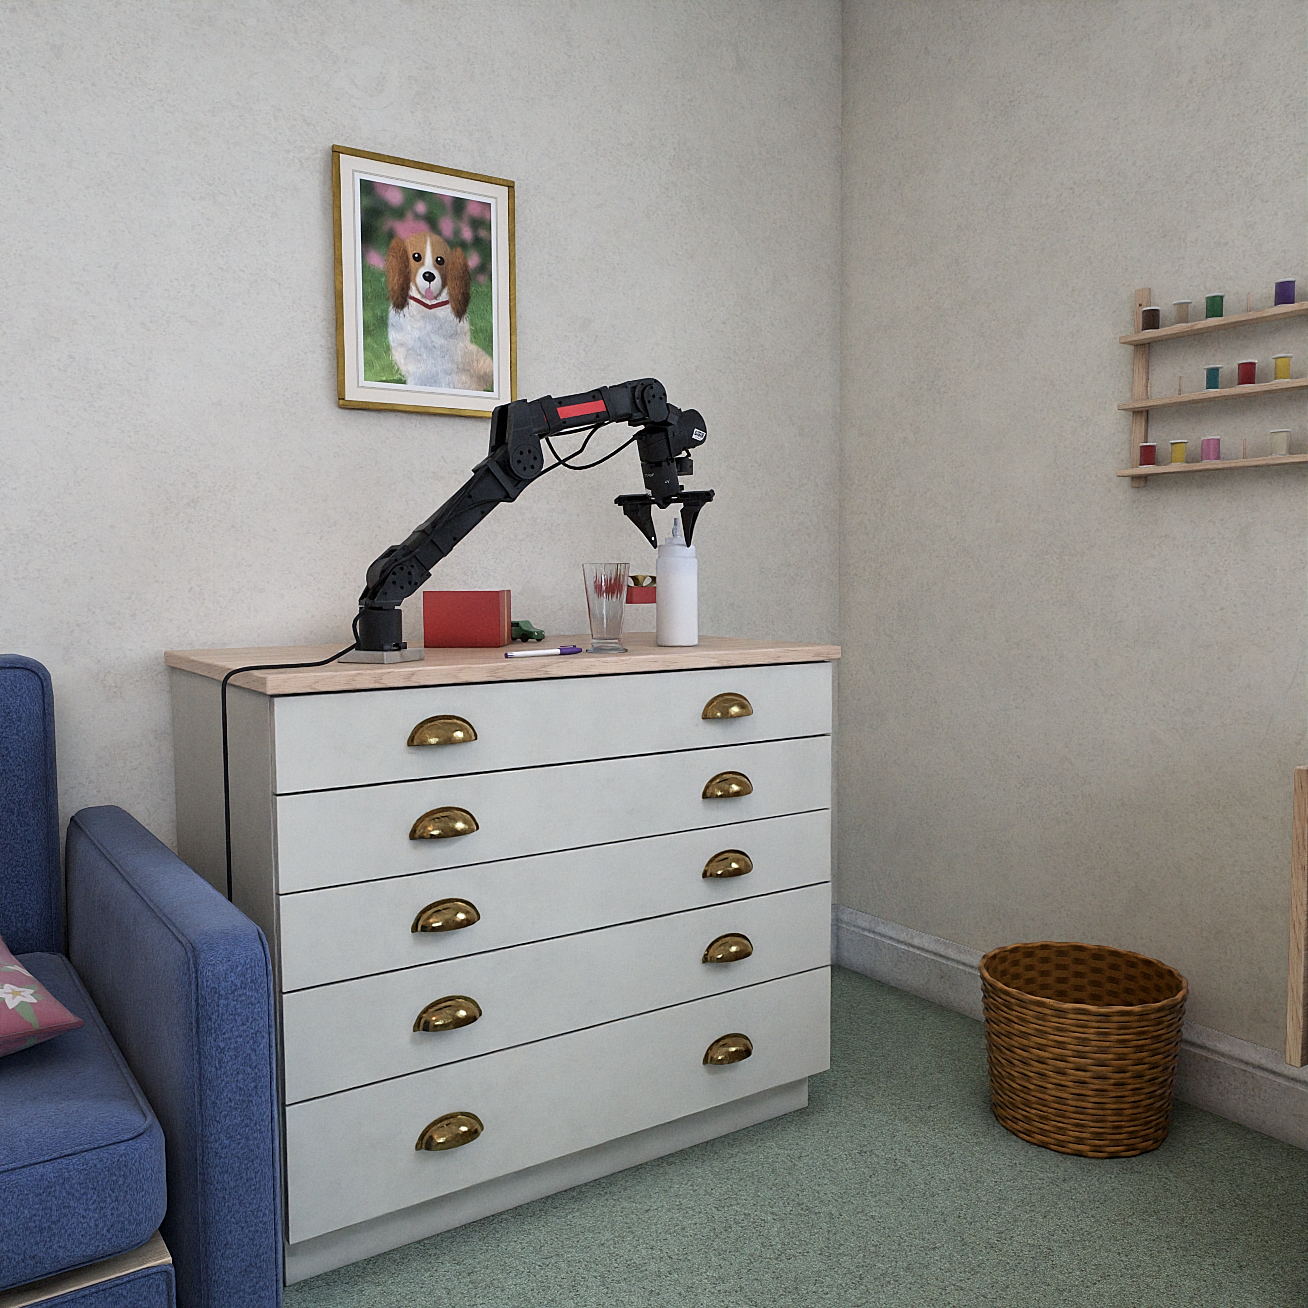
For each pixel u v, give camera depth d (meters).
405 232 2.171
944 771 2.602
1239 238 2.002
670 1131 1.953
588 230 2.412
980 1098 2.155
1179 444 2.058
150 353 1.955
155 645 1.984
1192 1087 2.122
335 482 2.143
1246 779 2.033
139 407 1.950
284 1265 1.596
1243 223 1.995
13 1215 1.078
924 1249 1.677
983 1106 2.123
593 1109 1.804
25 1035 1.236
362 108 2.133
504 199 2.280
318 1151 1.560
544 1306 1.551
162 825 2.006
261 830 1.560
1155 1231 1.720
